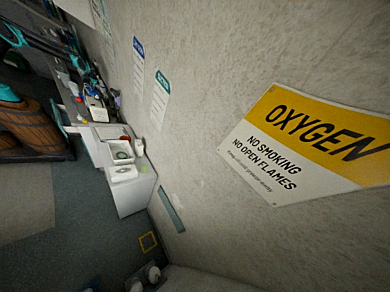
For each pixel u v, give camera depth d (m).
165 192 1.046
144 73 0.809
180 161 0.718
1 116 1.324
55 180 1.676
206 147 0.519
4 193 1.464
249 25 0.334
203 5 0.417
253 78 0.338
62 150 1.777
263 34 0.316
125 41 0.920
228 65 0.380
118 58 1.126
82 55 2.178
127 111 1.350
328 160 0.276
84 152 2.096
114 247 1.428
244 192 0.430
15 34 1.082
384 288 0.294
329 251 0.321
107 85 1.790
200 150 0.554
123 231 1.553
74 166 1.880
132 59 0.902
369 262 0.291
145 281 1.323
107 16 1.063
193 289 0.728
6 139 1.521
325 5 0.261
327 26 0.260
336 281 0.333
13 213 1.380
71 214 1.494
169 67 0.594
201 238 0.749
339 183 0.275
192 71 0.489
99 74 1.985
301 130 0.290
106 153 1.023
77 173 1.826
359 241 0.288
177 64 0.547
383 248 0.275
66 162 1.880
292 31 0.286
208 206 0.611
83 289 1.139
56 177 1.703
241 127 0.380
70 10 1.312
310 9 0.271
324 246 0.323
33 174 1.649
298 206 0.330
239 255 0.533
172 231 1.155
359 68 0.244
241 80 0.359
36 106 1.414
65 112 1.483
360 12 0.243
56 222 1.414
